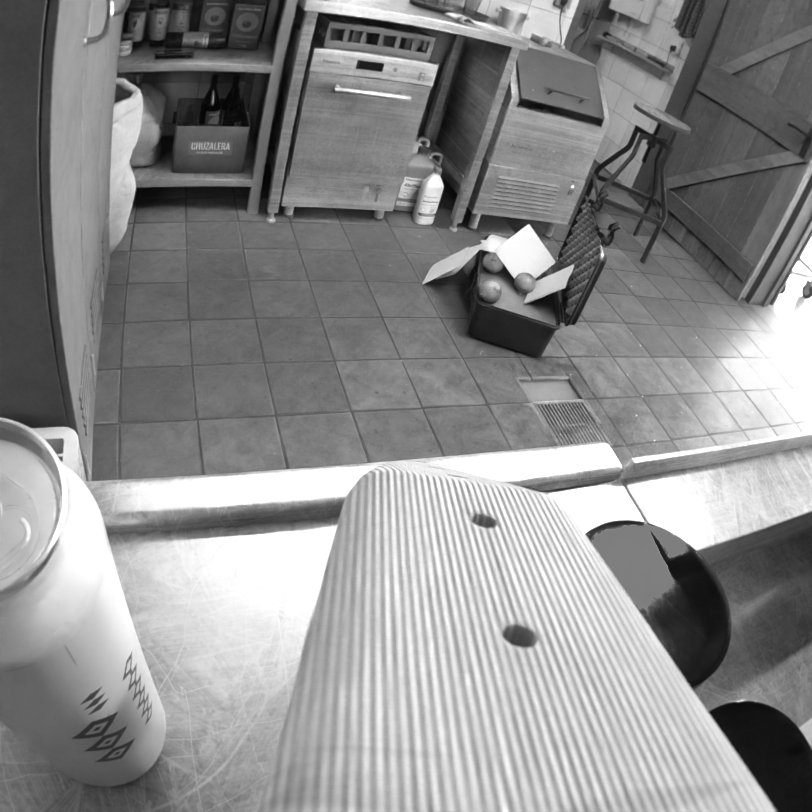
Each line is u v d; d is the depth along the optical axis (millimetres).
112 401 1472
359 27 1843
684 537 401
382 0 2019
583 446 423
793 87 2353
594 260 1840
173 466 1389
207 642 270
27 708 120
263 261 2087
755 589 734
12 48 542
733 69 2673
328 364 1788
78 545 122
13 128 623
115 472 1326
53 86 615
